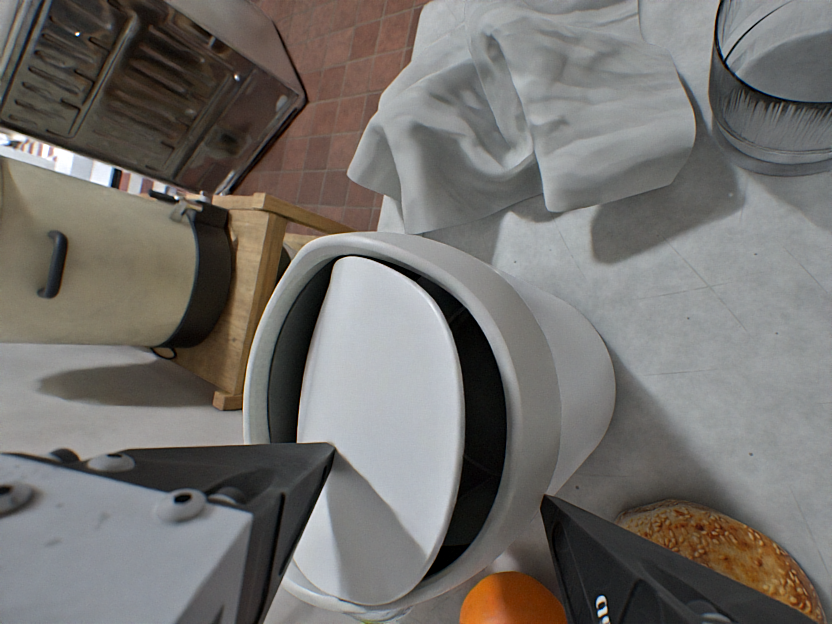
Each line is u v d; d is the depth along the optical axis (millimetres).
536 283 269
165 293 818
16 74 1287
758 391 201
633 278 237
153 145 1666
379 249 114
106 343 830
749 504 198
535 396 108
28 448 585
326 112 1712
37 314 679
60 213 680
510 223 283
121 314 775
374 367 108
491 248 290
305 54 1834
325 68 1747
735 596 70
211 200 946
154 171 1768
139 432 707
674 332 223
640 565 75
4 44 1207
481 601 226
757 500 197
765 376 200
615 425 234
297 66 1858
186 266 844
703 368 214
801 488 189
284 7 1964
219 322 960
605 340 242
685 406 217
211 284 887
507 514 101
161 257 804
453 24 329
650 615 65
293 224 1758
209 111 1639
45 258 656
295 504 79
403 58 1501
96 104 1450
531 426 104
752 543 175
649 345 229
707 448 210
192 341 941
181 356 1041
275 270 943
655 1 246
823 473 185
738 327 208
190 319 880
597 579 80
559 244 263
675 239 227
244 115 1721
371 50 1599
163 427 746
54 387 831
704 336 215
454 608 278
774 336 200
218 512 53
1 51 1218
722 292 213
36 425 657
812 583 184
